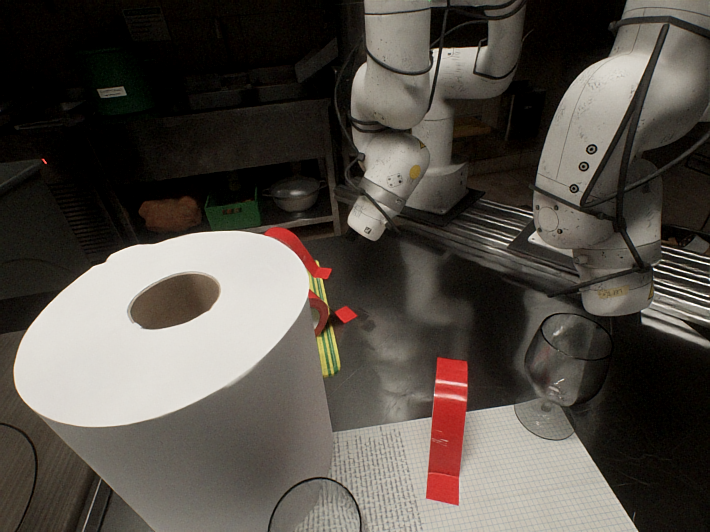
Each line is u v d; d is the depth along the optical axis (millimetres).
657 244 361
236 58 2296
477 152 2989
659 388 438
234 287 287
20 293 1231
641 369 461
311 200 2221
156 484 241
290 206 2195
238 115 1839
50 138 1736
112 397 213
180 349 239
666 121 291
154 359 235
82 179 1885
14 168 1378
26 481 395
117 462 225
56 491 384
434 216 737
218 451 238
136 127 1780
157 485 242
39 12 1999
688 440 388
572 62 2643
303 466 320
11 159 1772
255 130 1917
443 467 376
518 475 371
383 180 528
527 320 541
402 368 488
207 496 260
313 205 2415
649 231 355
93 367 233
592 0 2514
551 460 381
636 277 376
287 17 2229
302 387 284
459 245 712
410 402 446
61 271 1421
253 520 302
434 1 473
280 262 309
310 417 311
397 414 435
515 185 2900
